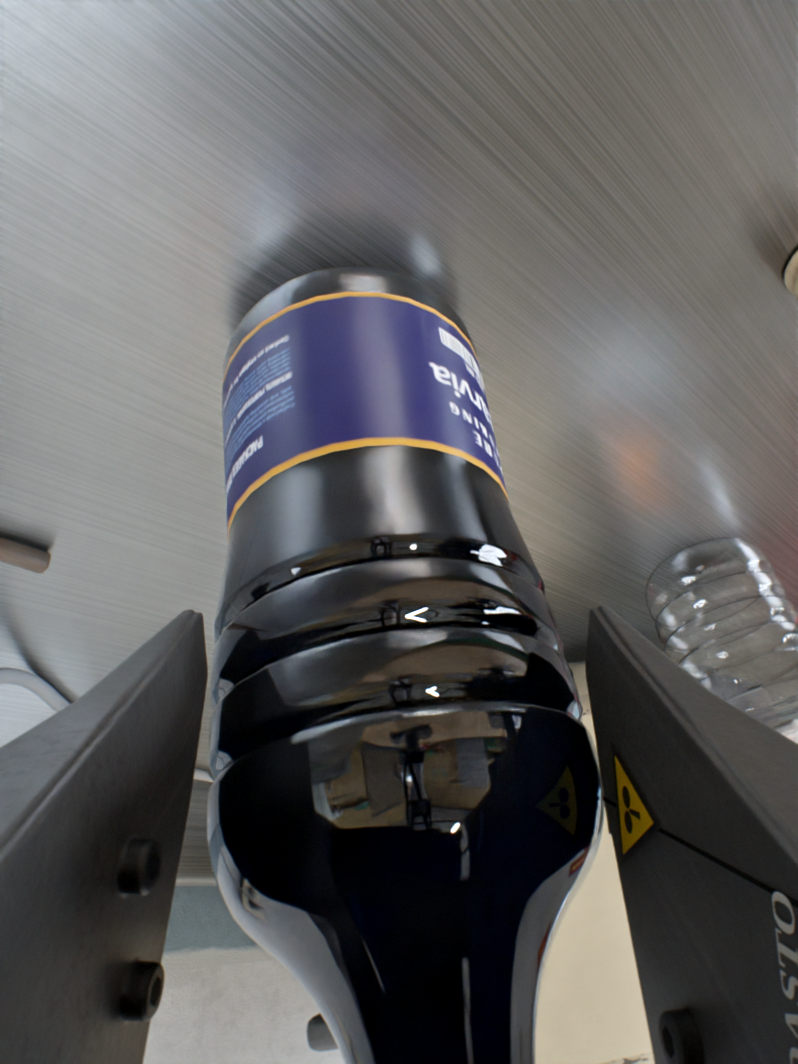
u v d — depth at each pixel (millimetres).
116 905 71
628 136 142
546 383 197
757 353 201
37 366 162
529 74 129
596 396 204
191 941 396
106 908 69
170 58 116
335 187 141
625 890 89
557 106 135
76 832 63
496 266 163
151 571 237
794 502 273
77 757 66
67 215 135
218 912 417
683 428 223
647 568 296
